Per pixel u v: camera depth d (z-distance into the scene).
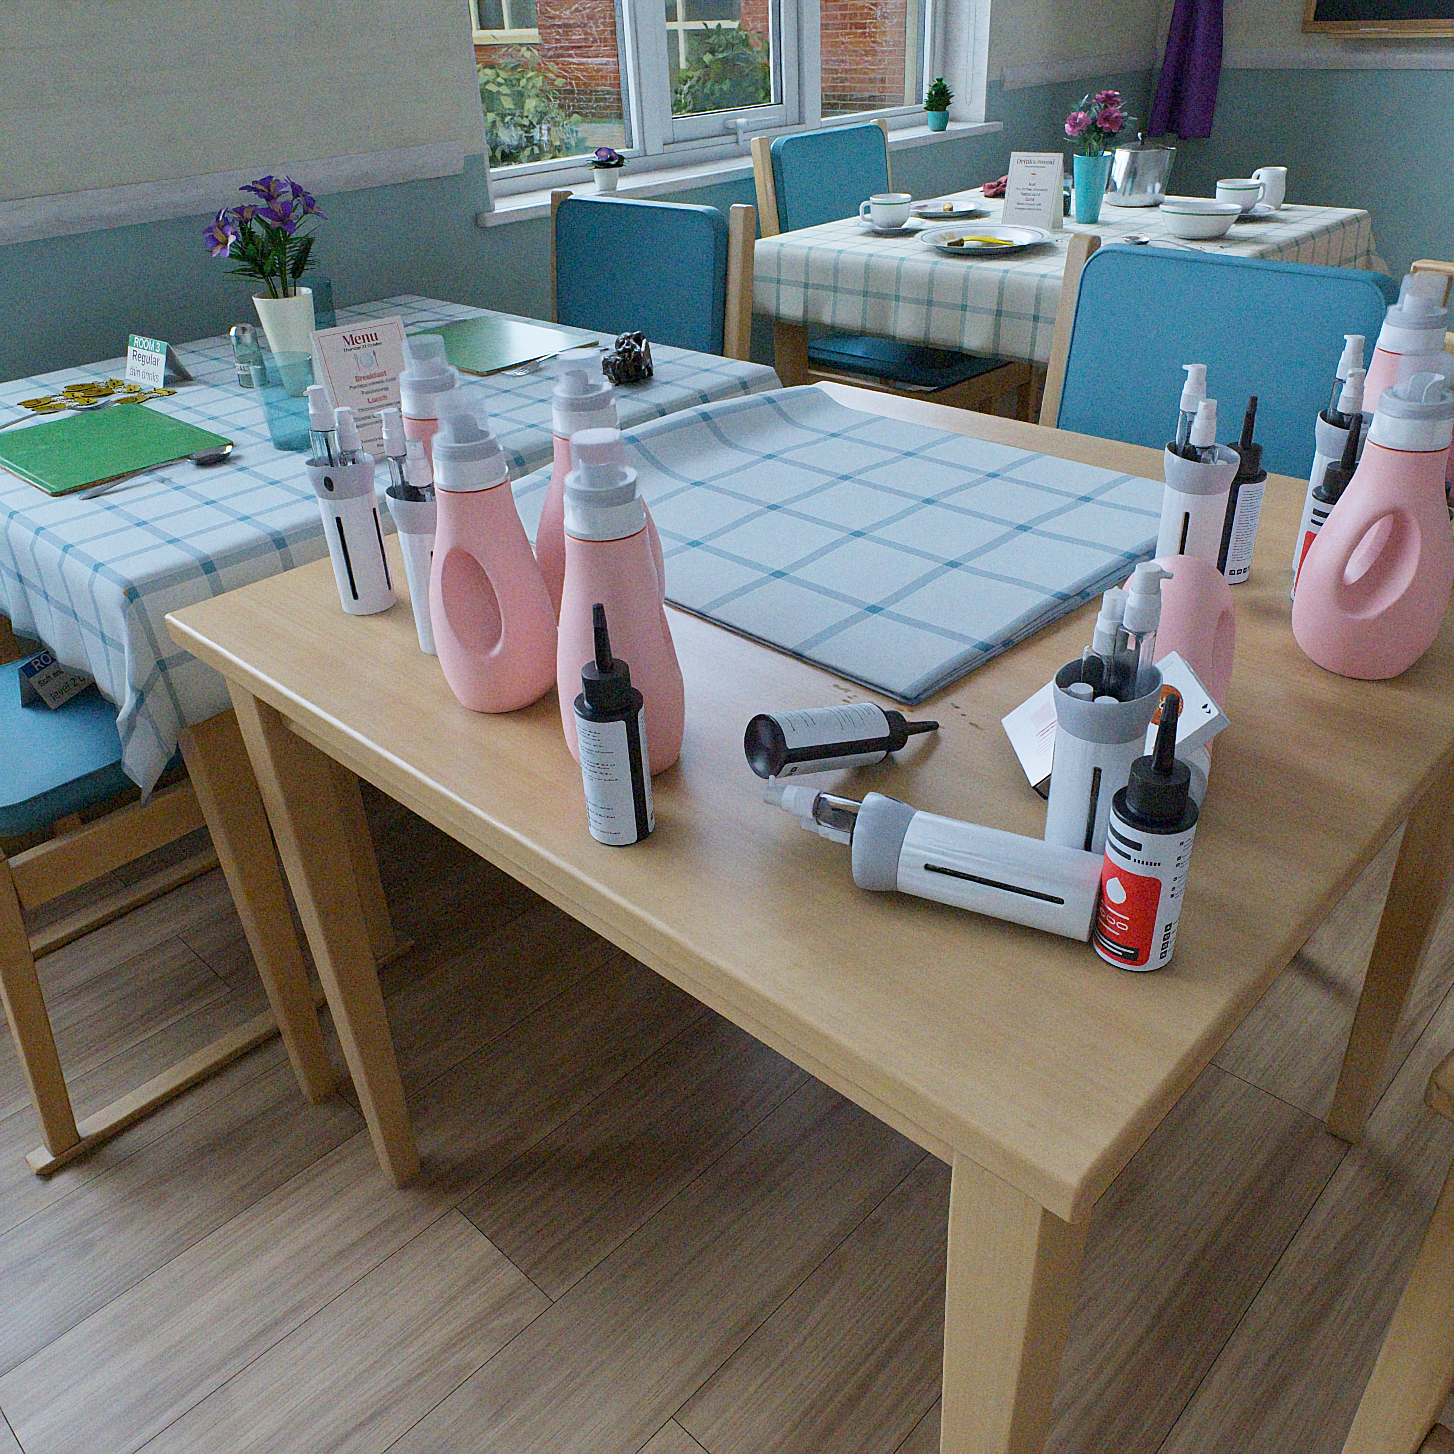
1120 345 1.501
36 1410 1.220
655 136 2.928
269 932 1.402
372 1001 1.296
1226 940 0.652
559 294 2.155
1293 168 3.979
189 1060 1.602
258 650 1.002
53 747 1.427
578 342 1.803
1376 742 0.810
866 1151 1.448
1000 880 0.646
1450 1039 1.556
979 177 3.654
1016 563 1.060
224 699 1.211
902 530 1.137
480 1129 1.503
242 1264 1.354
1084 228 2.461
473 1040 1.632
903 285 2.290
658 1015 1.657
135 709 1.129
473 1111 1.528
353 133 2.246
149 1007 1.714
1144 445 1.508
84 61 1.902
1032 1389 0.686
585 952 1.773
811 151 2.792
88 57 1.904
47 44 1.859
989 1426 0.708
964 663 0.912
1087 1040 0.596
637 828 0.746
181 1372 1.249
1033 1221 0.598
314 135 2.196
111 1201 1.434
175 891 1.940
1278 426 1.387
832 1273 1.313
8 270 1.921
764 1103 1.518
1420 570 0.833
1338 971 1.670
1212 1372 1.201
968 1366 0.696
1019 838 0.659
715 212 1.894
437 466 0.818
